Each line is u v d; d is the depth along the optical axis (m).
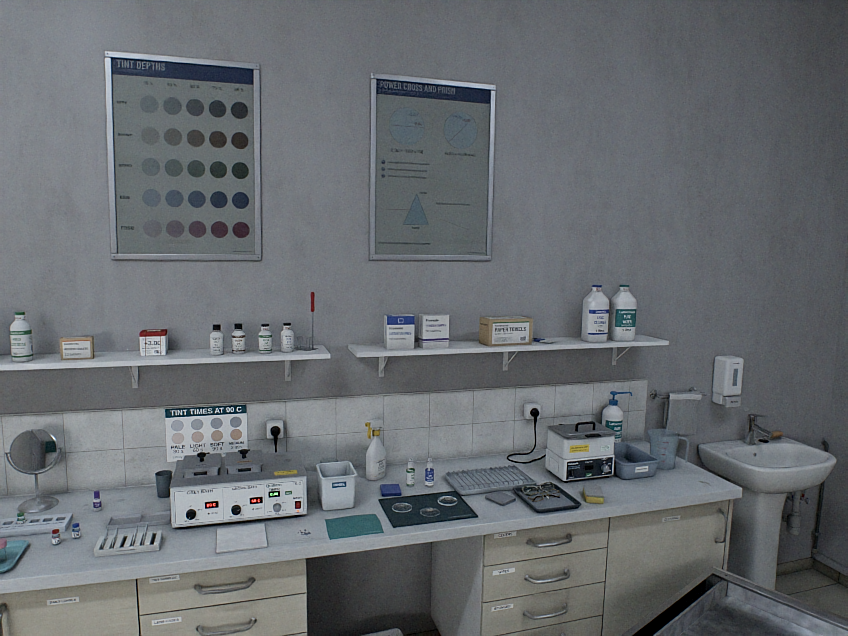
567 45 2.533
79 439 2.152
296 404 2.368
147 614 1.742
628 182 2.697
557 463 2.361
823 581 3.198
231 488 1.921
